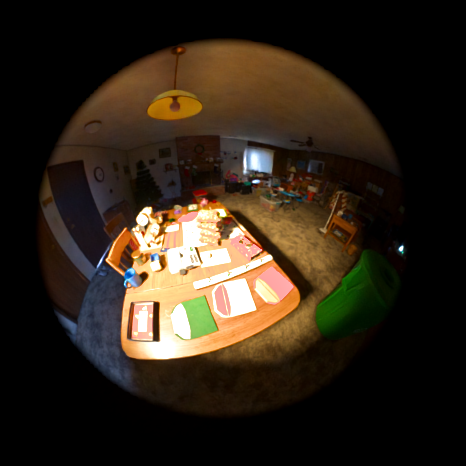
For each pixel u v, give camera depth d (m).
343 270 1.170
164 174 3.800
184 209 1.381
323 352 0.403
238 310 0.420
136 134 1.674
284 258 1.587
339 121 0.694
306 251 1.664
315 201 3.710
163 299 0.450
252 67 0.337
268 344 0.662
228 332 0.341
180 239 0.864
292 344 0.604
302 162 4.422
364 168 1.678
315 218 2.719
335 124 0.845
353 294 0.399
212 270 0.620
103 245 1.597
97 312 0.642
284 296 0.451
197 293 0.496
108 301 0.841
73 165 0.633
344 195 1.641
